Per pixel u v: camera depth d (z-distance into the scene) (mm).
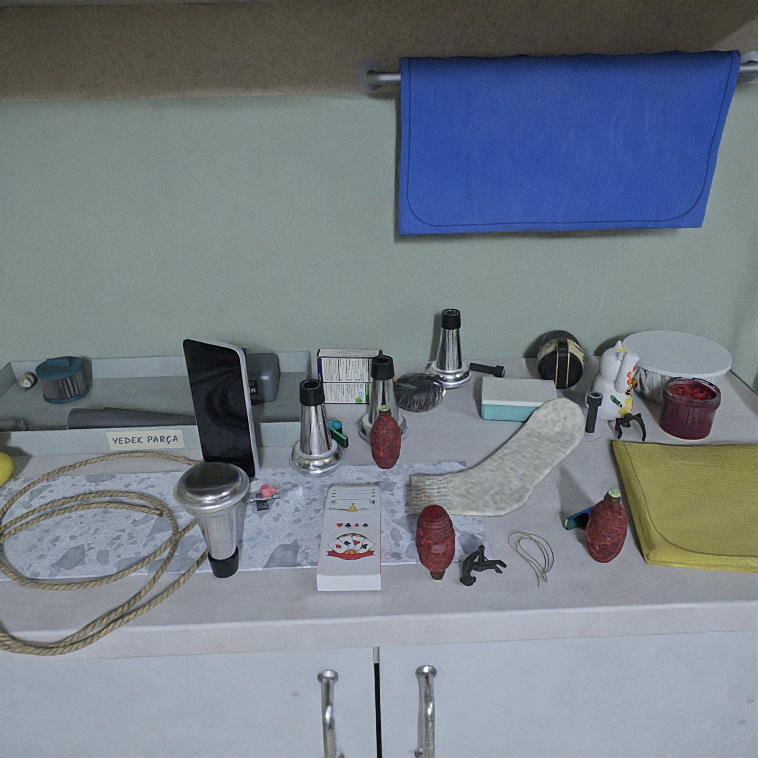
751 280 972
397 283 953
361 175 879
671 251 945
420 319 982
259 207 894
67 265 922
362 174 878
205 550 634
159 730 661
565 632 585
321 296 958
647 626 586
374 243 924
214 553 595
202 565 625
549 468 748
